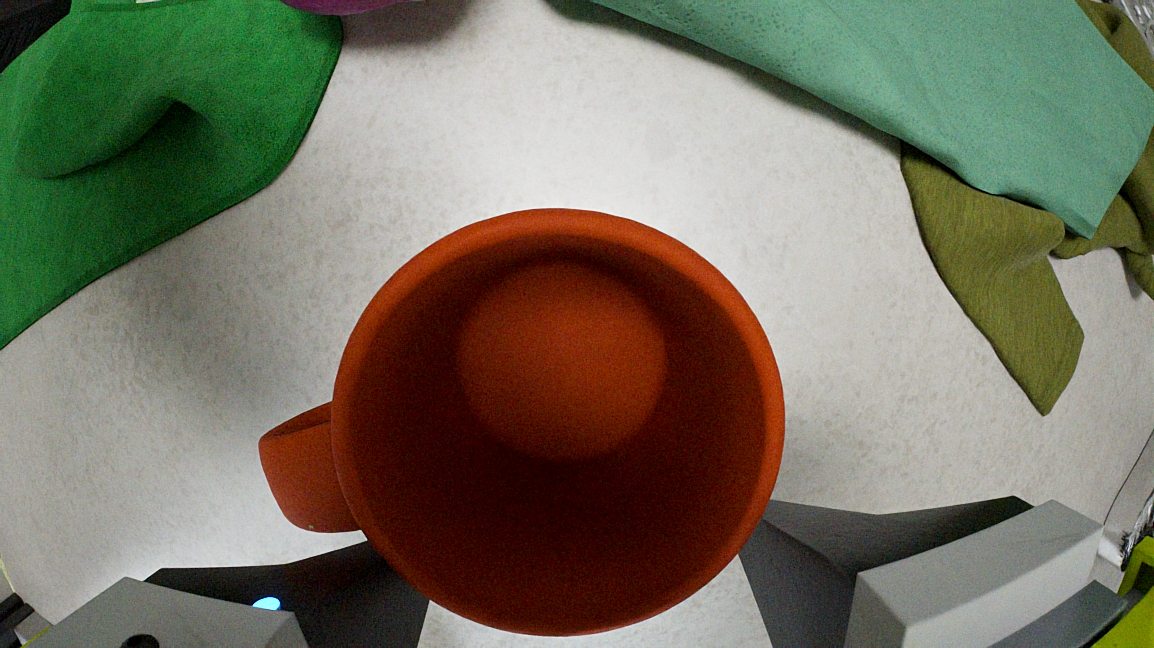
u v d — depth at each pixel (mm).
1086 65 113
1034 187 127
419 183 149
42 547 170
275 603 52
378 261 153
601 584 90
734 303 71
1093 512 181
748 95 147
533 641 174
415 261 69
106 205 143
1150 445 172
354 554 77
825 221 153
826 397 162
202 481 163
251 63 137
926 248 155
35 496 165
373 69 143
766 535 76
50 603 178
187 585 53
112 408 158
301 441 78
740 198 152
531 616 80
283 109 140
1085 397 168
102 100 130
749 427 82
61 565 172
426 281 72
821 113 148
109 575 171
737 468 85
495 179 150
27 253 143
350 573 65
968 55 134
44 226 142
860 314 158
